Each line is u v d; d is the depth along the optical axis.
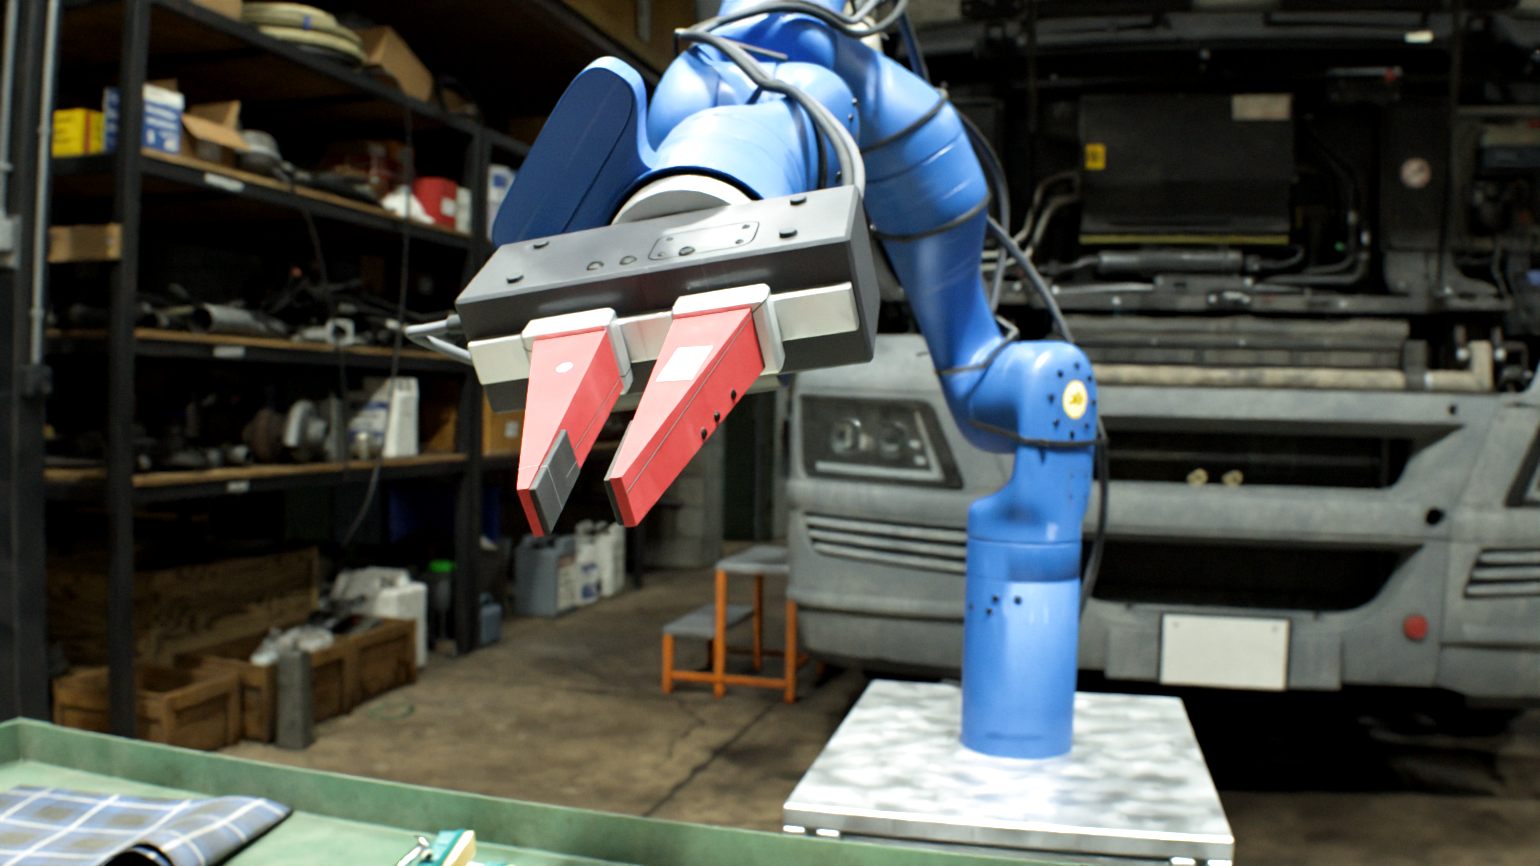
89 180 3.684
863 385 3.444
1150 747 0.999
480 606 5.249
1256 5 3.087
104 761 0.813
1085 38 3.337
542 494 0.333
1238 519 3.107
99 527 9.079
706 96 0.597
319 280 4.482
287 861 0.686
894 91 0.881
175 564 4.696
